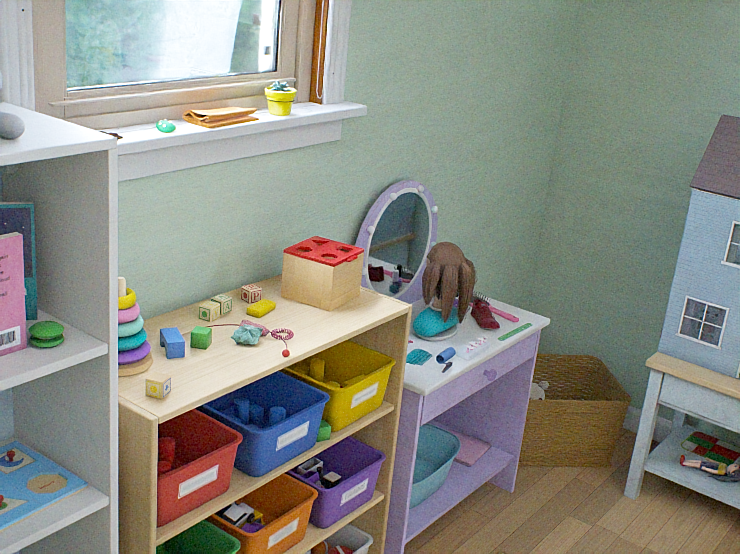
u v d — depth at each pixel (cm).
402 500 250.7
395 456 248.6
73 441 171.9
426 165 281.6
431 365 249.4
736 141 283.1
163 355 189.4
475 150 302.5
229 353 193.0
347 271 220.3
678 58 314.3
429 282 257.1
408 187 268.6
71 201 155.5
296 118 217.9
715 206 279.6
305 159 235.8
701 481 301.6
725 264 281.4
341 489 226.3
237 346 196.4
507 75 305.3
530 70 316.8
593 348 358.0
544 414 315.9
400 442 246.4
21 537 156.0
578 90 338.2
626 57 324.9
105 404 163.0
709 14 305.2
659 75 319.4
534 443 320.0
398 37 252.3
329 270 214.8
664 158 324.9
